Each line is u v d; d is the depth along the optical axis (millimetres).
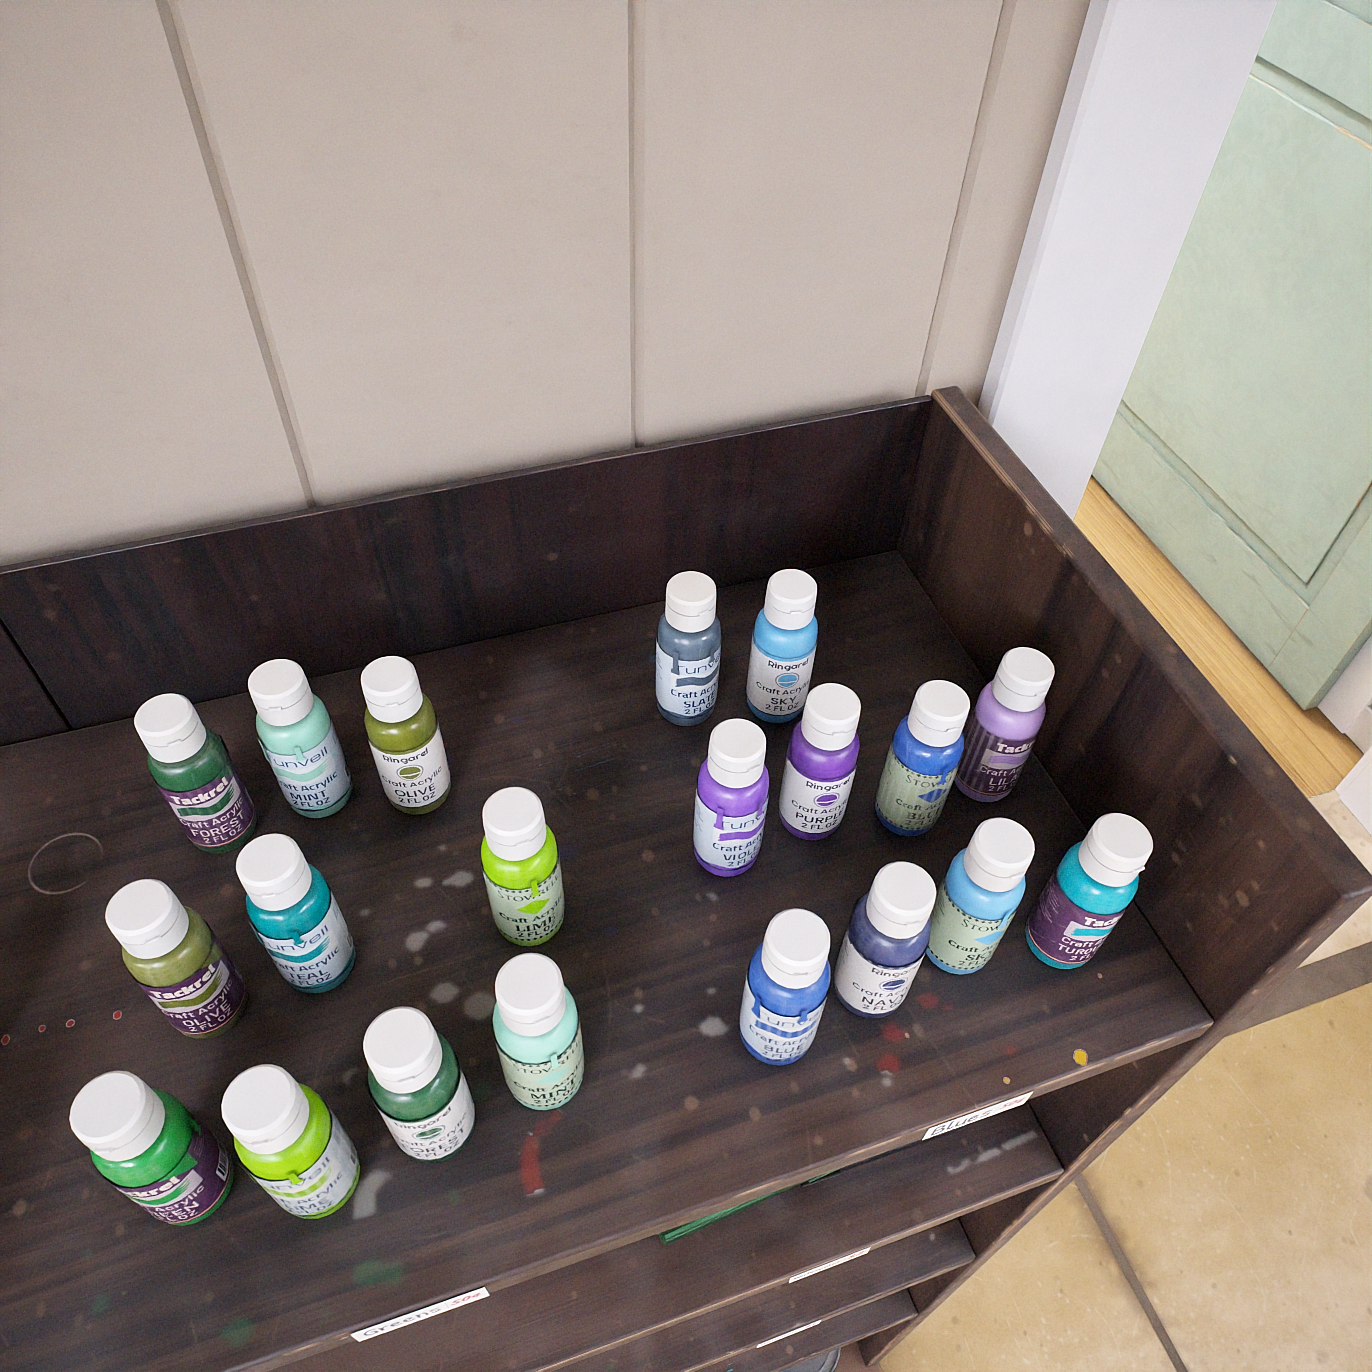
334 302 518
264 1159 396
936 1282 1008
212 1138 438
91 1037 499
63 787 589
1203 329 2255
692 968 531
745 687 651
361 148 470
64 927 535
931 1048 508
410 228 504
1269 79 1964
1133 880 485
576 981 525
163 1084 486
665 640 580
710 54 489
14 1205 450
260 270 495
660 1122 482
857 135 542
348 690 640
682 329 594
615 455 600
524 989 416
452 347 556
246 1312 428
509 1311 644
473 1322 639
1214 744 479
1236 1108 1698
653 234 546
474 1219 453
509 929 520
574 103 486
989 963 537
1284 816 450
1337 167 1870
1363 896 429
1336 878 430
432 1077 412
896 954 463
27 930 533
